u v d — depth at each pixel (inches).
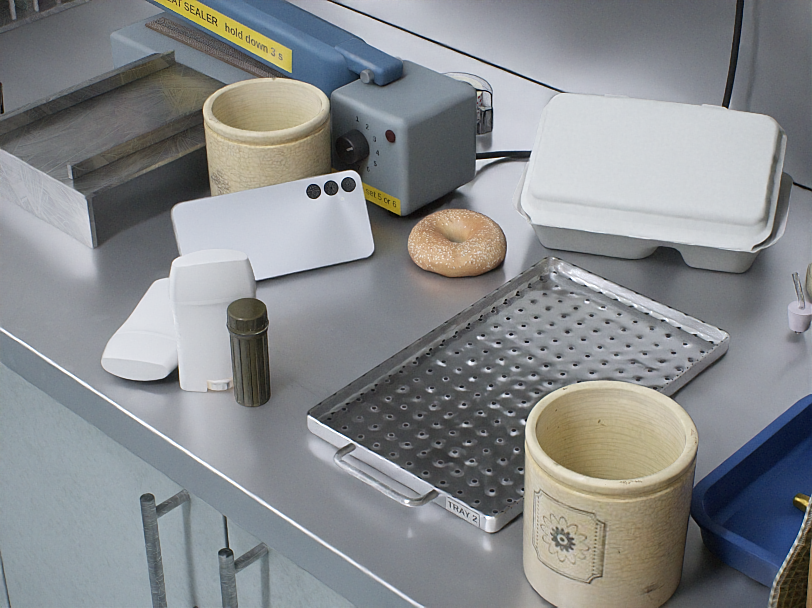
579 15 65.95
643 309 54.77
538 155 57.16
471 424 49.84
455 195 61.42
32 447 60.77
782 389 51.43
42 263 57.76
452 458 48.52
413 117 57.70
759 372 52.17
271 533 47.54
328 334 54.07
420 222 58.06
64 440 58.68
